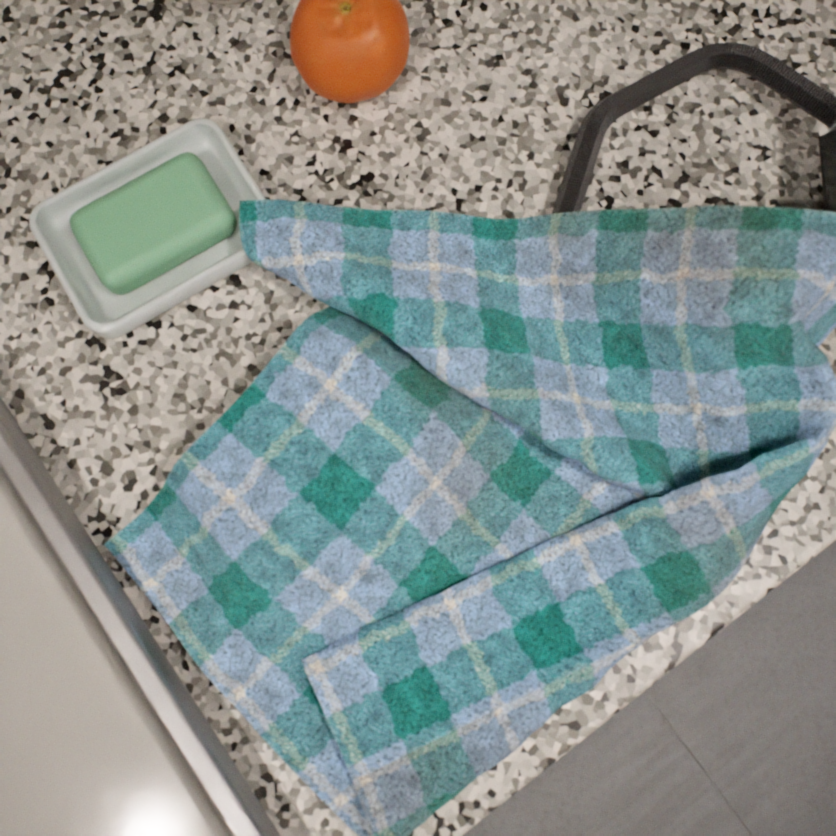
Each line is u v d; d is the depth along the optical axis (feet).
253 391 1.278
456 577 1.318
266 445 1.254
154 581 1.317
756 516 1.255
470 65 1.524
